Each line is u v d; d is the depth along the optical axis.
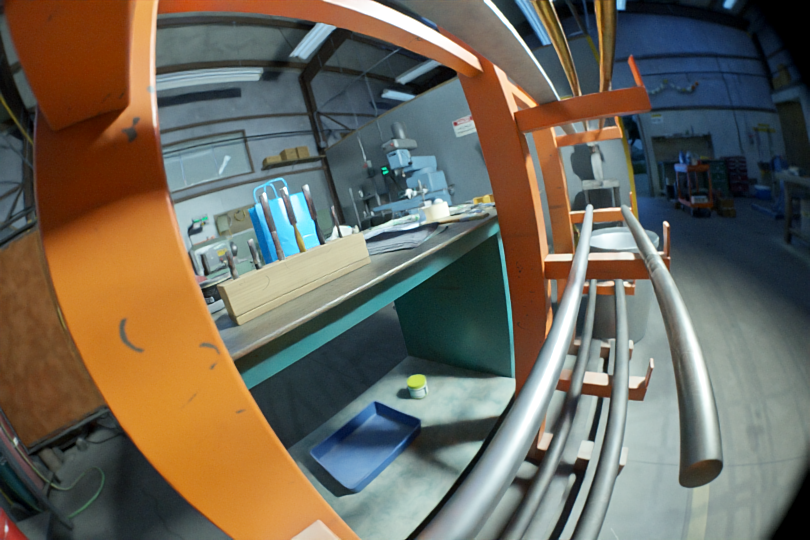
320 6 0.199
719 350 0.578
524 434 0.164
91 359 0.077
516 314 0.664
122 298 0.092
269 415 1.482
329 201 5.914
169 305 0.109
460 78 0.516
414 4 0.129
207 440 0.116
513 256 0.617
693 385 0.101
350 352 2.057
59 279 0.067
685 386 0.110
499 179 0.568
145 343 0.099
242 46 3.482
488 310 1.006
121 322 0.091
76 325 0.073
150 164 0.098
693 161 2.036
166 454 0.098
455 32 0.173
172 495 0.839
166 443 0.099
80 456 0.979
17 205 1.468
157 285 0.105
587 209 0.858
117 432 1.367
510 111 0.479
